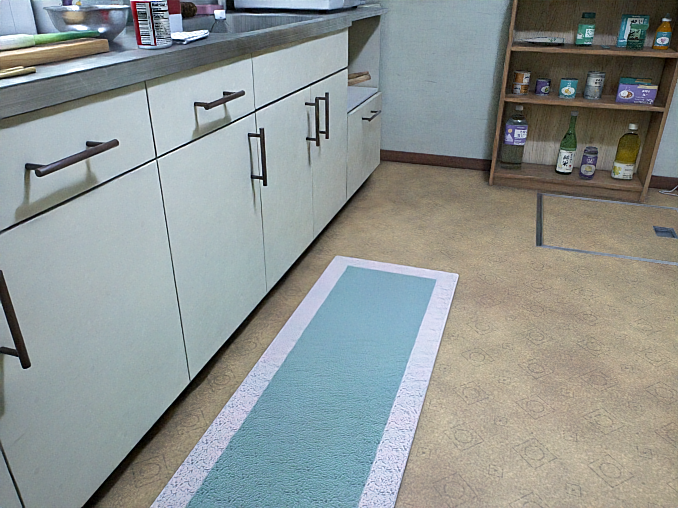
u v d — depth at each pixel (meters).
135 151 0.977
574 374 1.443
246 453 1.190
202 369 1.451
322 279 1.870
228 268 1.379
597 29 2.496
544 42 2.446
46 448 0.876
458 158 2.952
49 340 0.849
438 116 2.896
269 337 1.584
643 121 2.598
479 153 2.912
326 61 1.828
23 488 0.843
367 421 1.277
